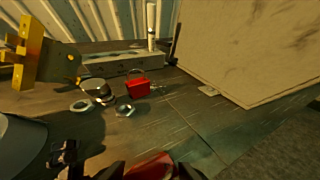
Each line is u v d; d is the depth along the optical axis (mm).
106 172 53
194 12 172
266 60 121
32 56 144
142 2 421
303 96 210
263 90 138
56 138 122
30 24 129
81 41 451
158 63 252
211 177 101
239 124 150
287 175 702
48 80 178
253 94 150
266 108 178
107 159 108
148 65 244
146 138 127
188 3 174
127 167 104
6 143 86
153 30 194
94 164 104
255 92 147
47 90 187
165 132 135
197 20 174
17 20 329
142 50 241
